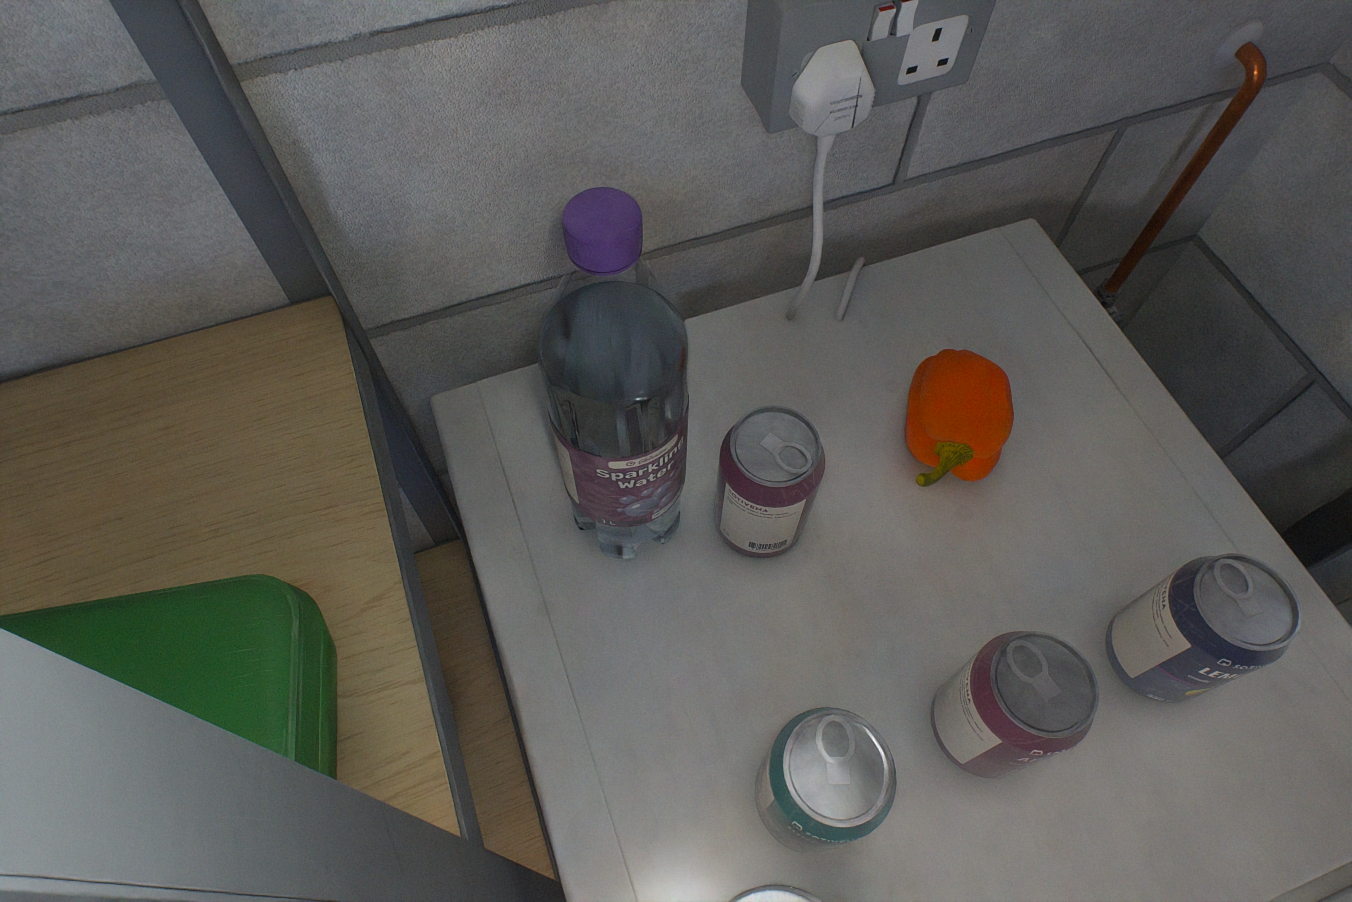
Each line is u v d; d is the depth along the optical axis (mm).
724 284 749
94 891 124
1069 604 597
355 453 526
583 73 521
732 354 698
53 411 538
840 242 759
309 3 431
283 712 381
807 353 699
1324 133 819
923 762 545
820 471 530
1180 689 526
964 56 558
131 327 560
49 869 116
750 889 496
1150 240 872
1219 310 994
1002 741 461
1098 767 545
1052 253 753
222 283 556
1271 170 881
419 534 928
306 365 557
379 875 258
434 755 440
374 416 560
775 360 695
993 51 630
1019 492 639
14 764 116
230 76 428
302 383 550
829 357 697
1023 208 818
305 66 457
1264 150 882
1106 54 677
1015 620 591
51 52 408
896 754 547
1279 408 958
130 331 562
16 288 506
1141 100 743
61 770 125
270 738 374
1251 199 913
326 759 411
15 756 117
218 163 479
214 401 543
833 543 618
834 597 598
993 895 509
